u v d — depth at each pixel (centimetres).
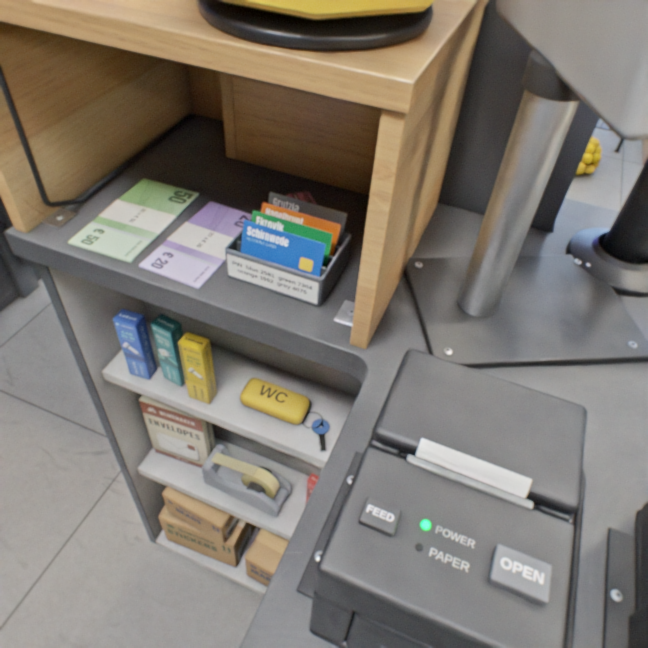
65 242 57.6
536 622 23.9
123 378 79.1
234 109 66.4
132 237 58.3
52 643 114.5
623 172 267.5
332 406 77.6
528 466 28.8
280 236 51.9
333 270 52.7
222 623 118.8
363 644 29.5
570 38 32.8
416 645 26.4
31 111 54.0
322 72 33.4
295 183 68.0
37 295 186.7
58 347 171.0
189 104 78.3
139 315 72.2
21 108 52.8
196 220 61.1
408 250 54.8
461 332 50.1
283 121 64.8
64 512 134.2
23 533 130.2
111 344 80.1
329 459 41.1
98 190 64.7
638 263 57.0
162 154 71.3
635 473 41.7
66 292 67.7
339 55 33.9
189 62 36.6
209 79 75.1
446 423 30.4
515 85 54.9
